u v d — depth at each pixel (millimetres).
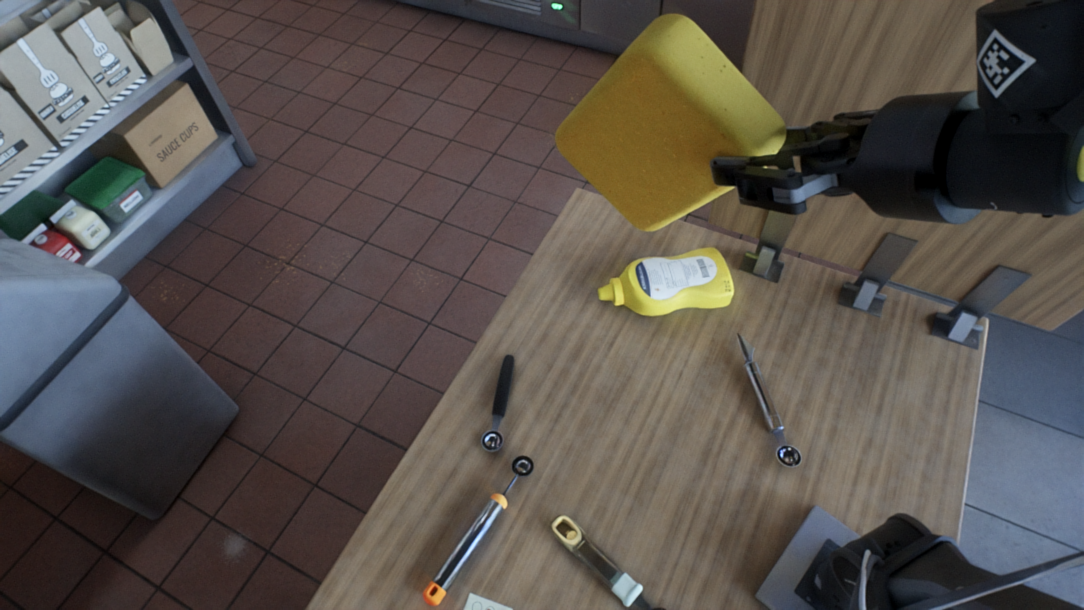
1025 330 1938
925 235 807
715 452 829
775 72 699
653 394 882
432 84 2813
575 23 2777
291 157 2584
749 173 426
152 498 1683
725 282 920
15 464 1867
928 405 850
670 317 954
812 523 756
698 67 460
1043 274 773
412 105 2735
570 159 615
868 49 626
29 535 1742
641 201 595
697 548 762
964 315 885
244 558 1675
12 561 1704
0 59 1689
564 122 588
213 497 1776
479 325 2059
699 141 491
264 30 3142
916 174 357
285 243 2313
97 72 1939
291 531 1709
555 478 821
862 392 866
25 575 1681
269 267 2252
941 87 626
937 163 349
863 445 824
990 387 1837
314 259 2262
